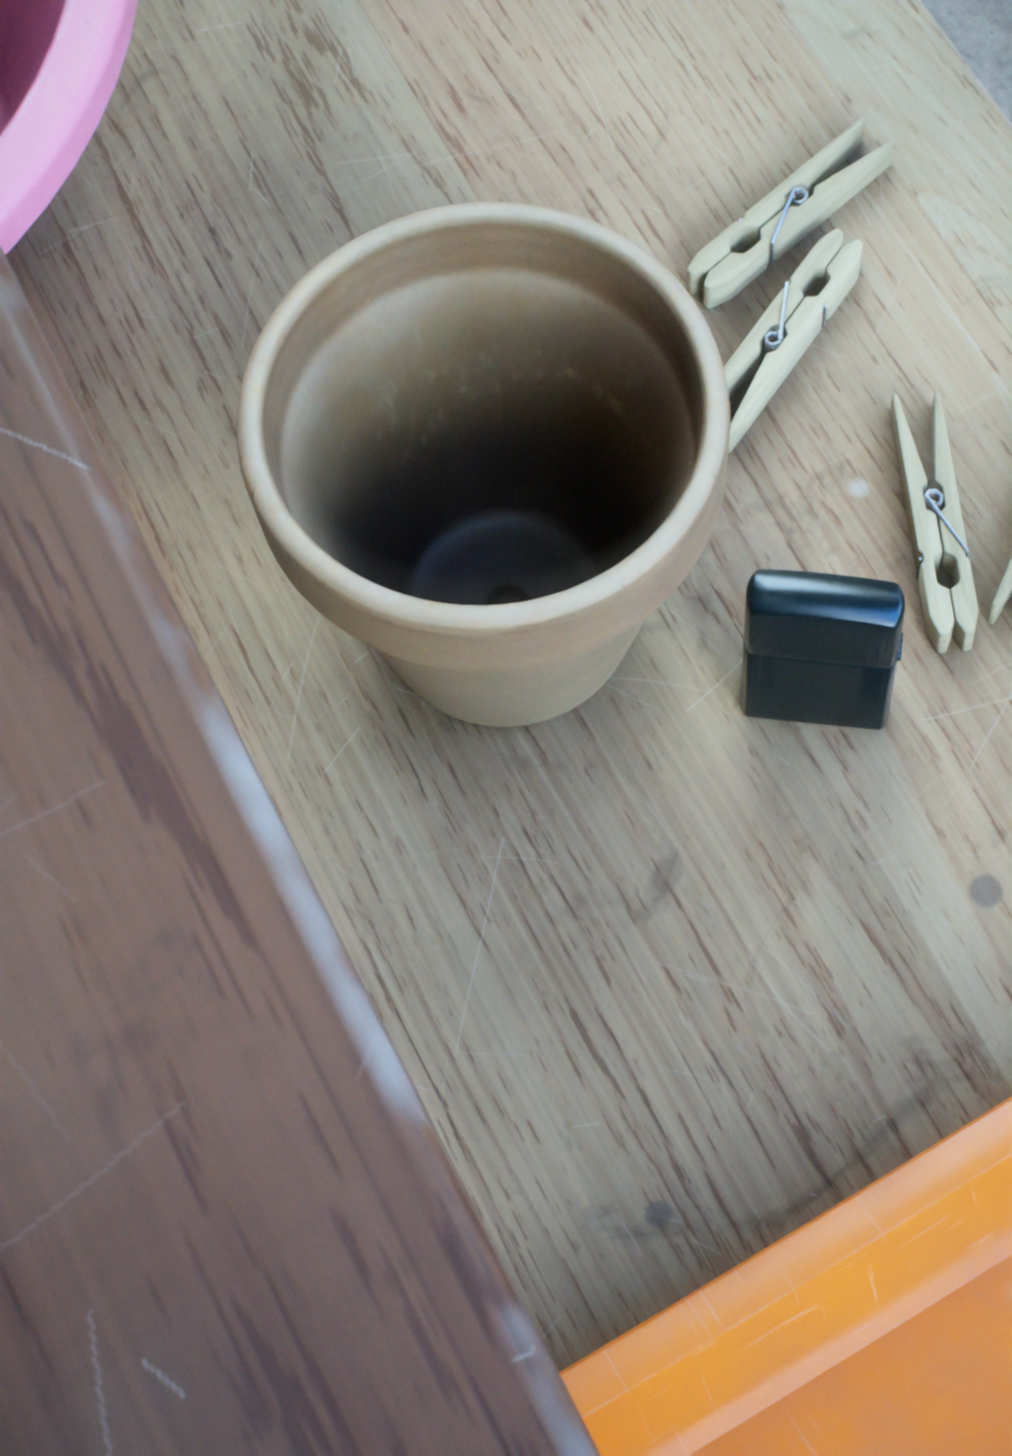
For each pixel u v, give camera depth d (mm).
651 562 621
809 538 736
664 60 808
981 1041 674
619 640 675
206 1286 195
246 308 776
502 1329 193
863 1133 665
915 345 761
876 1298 638
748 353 750
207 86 812
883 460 746
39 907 208
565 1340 647
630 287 664
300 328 660
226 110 807
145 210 793
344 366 678
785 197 774
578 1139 668
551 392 703
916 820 700
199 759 213
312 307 661
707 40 811
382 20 819
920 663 719
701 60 807
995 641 721
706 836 701
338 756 715
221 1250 196
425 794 709
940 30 809
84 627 219
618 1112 670
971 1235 643
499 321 689
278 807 709
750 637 676
